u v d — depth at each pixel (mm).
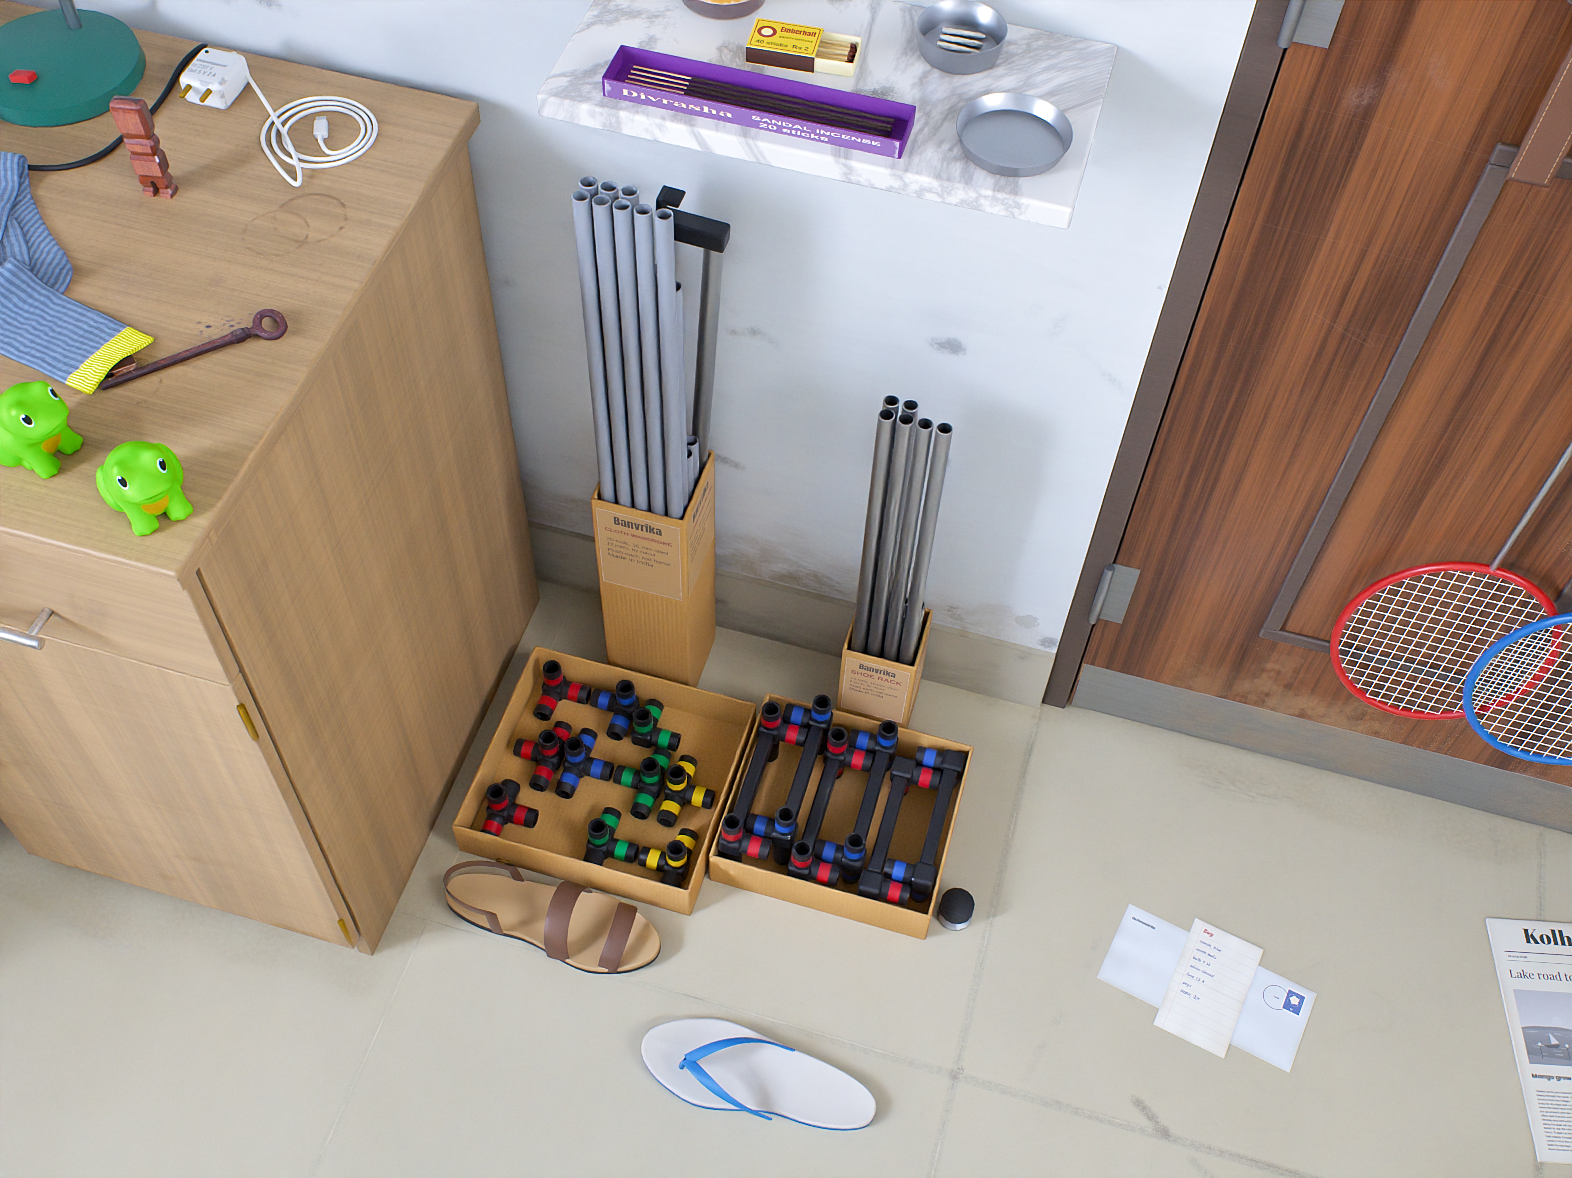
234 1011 1707
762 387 1653
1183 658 1815
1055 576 1762
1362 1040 1729
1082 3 1212
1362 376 1421
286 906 1644
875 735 1864
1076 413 1555
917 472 1533
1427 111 1203
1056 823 1870
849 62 1188
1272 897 1824
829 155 1142
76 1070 1665
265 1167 1614
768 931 1780
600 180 1490
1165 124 1274
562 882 1752
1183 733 1929
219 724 1334
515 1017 1713
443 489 1607
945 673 1957
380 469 1443
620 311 1449
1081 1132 1661
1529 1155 1663
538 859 1780
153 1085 1659
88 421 1197
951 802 1876
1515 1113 1688
